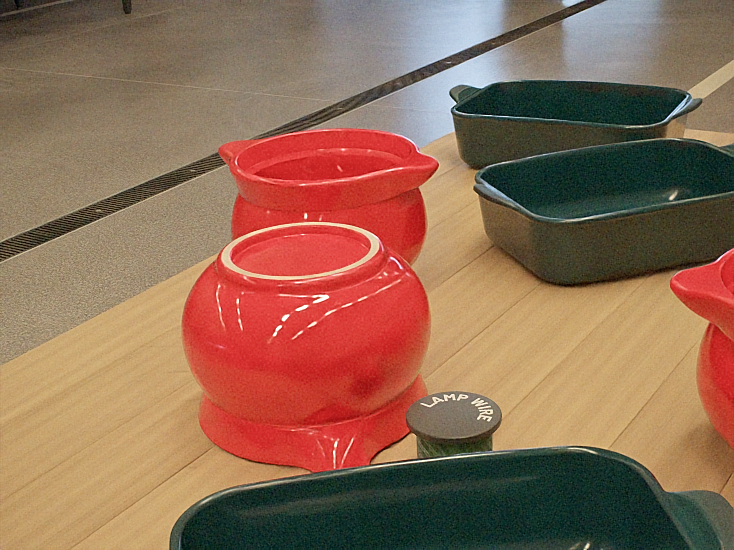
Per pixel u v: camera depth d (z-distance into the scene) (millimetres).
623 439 776
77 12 8172
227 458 782
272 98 5424
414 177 960
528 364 886
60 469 781
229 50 6564
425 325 786
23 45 7086
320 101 5316
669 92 1377
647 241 1006
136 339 968
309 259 796
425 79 5609
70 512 732
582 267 999
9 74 6292
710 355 711
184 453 792
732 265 744
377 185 951
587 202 1173
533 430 794
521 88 1461
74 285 3392
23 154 4760
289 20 7369
